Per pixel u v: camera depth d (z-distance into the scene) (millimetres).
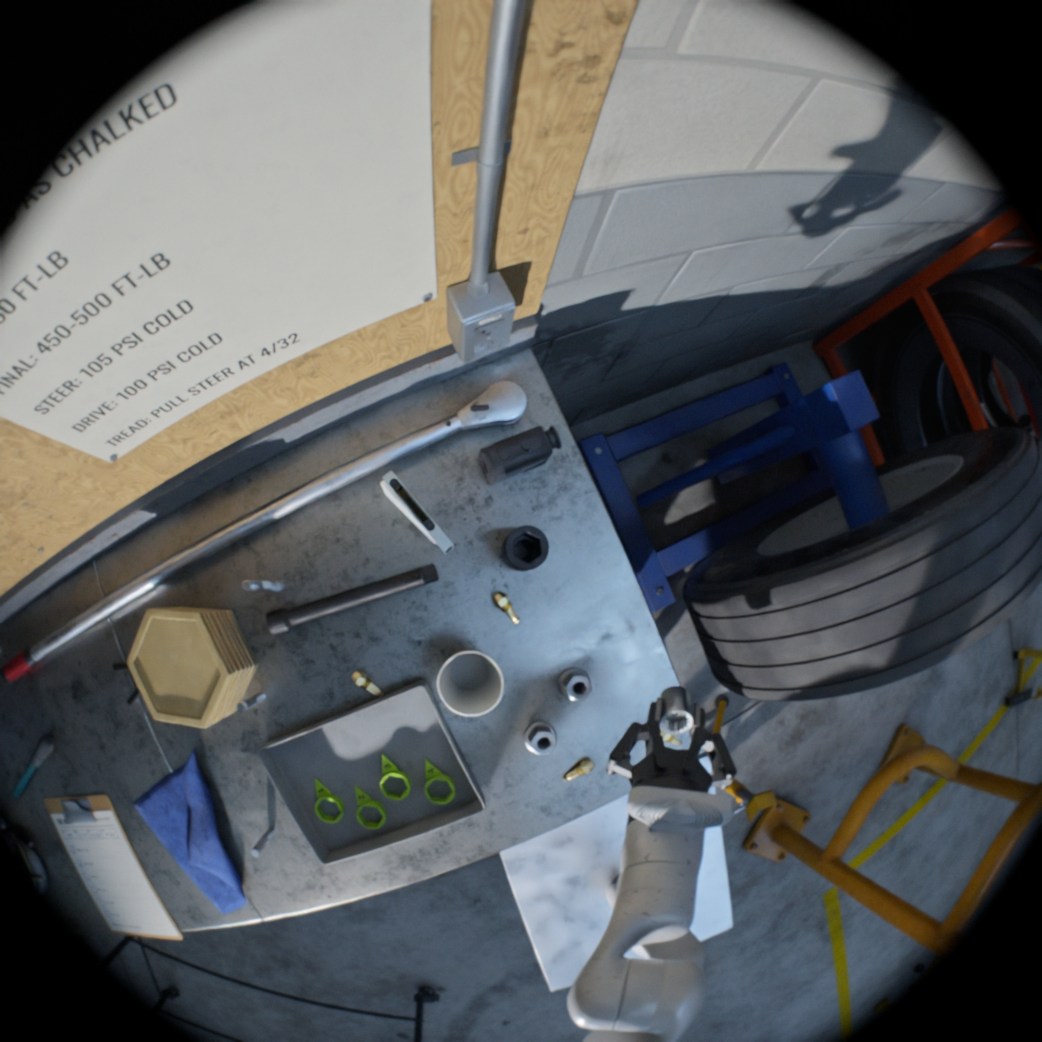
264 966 1428
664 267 752
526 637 762
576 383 1237
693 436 1772
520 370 795
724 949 1623
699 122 394
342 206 334
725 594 995
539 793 744
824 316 1518
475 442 779
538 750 715
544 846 903
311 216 327
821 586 786
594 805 750
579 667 766
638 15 234
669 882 359
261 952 1437
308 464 751
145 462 546
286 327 459
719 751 504
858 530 805
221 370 465
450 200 388
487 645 756
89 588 691
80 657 677
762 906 1655
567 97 299
